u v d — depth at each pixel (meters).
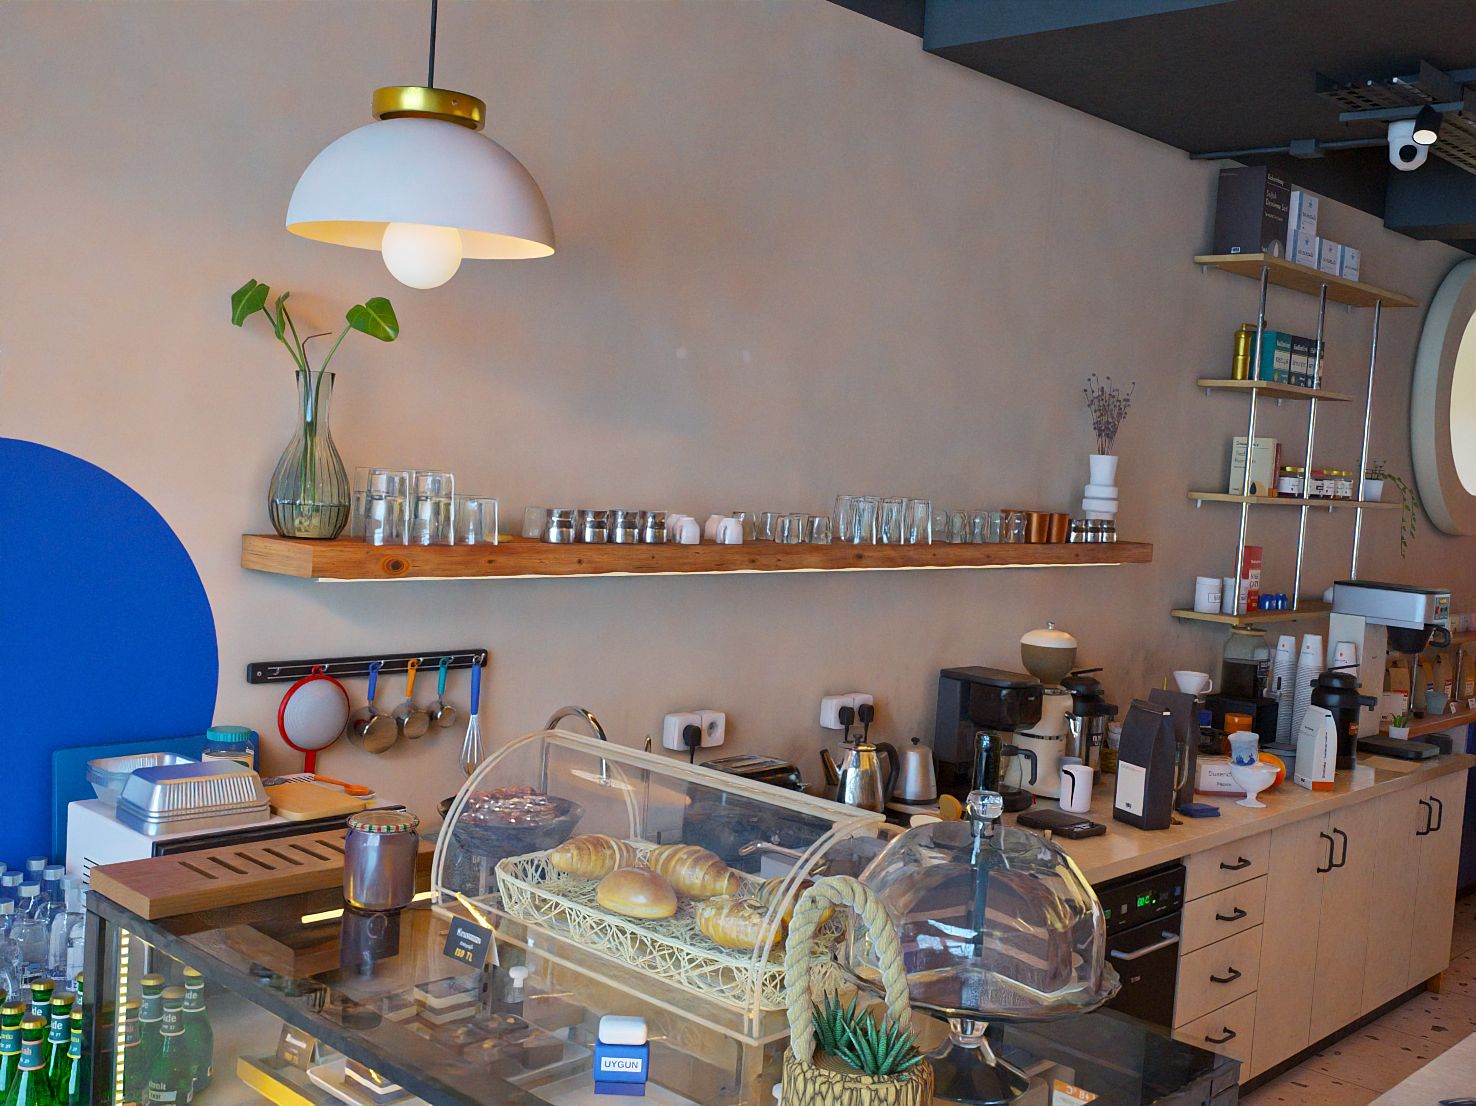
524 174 2.418
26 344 2.506
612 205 3.378
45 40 2.483
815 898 1.279
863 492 4.103
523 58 3.169
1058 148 4.619
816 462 3.953
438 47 3.019
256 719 2.870
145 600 2.692
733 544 3.433
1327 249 5.587
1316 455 6.154
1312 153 4.865
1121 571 5.125
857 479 4.079
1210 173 5.310
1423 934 5.496
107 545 2.634
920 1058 1.226
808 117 3.809
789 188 3.783
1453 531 7.145
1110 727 4.939
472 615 3.208
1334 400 5.759
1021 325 4.566
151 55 2.610
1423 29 3.633
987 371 4.462
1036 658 4.572
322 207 2.304
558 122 3.250
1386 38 3.725
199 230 2.701
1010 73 4.292
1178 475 5.346
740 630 3.805
